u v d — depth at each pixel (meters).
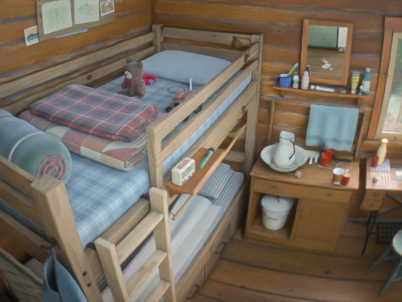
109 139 1.279
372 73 2.226
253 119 2.532
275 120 2.558
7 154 0.935
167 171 1.346
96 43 2.218
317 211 2.046
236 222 2.422
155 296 1.077
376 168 2.080
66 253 0.690
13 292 1.187
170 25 2.812
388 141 2.171
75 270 0.706
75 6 1.969
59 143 1.036
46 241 0.816
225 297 1.686
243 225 2.506
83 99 1.554
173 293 1.198
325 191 2.001
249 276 1.891
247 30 2.560
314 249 2.084
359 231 2.233
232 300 1.655
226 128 1.897
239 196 2.381
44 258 0.797
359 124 2.293
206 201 2.162
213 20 2.669
